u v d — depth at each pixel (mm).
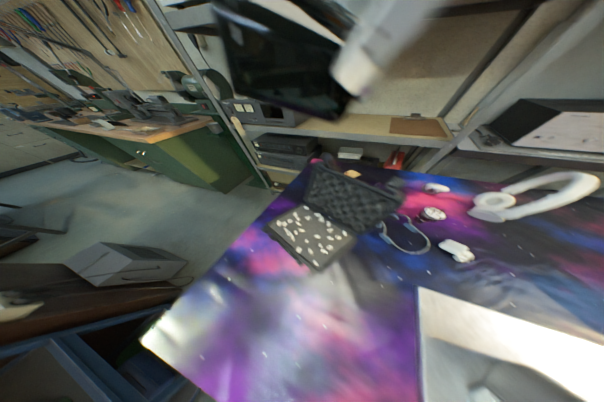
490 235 347
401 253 322
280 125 646
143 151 1052
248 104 594
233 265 315
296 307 256
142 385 419
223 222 1235
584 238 334
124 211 1375
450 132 543
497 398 163
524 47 458
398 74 605
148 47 818
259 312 253
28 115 1159
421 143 518
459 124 667
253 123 686
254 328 237
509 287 268
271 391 191
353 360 208
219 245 1074
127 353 560
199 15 393
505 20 428
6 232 1086
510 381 172
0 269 536
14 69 1226
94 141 1564
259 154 959
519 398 156
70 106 1498
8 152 1877
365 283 281
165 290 787
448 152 515
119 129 951
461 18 447
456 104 634
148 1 398
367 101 732
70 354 370
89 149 1556
